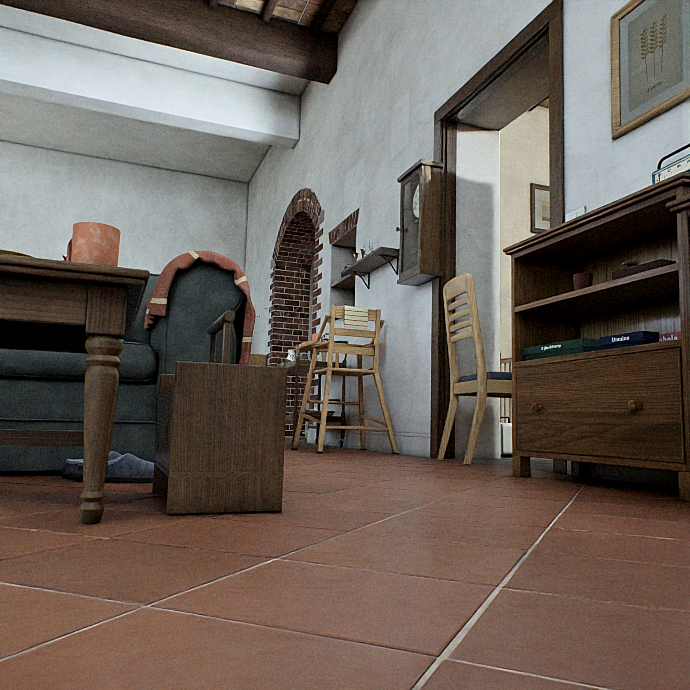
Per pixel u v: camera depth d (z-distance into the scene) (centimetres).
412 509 139.6
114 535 99.3
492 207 405.1
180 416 123.6
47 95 636.8
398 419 425.3
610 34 259.2
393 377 437.2
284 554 87.9
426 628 57.0
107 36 622.8
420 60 431.0
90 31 616.1
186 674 45.6
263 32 578.6
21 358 199.5
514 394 247.7
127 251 907.4
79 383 208.3
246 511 126.4
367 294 492.4
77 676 45.0
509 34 332.1
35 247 864.3
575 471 253.4
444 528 113.8
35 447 197.7
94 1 526.8
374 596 67.3
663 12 236.9
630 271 202.7
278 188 795.9
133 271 111.6
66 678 44.7
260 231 880.4
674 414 178.2
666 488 211.7
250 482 127.2
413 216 412.9
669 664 50.6
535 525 120.6
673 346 180.0
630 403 188.9
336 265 585.5
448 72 392.1
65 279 109.8
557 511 142.4
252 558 84.5
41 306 109.6
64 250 877.1
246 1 563.6
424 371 394.8
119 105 651.3
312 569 79.2
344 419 508.3
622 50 254.0
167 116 671.0
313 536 101.9
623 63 253.7
